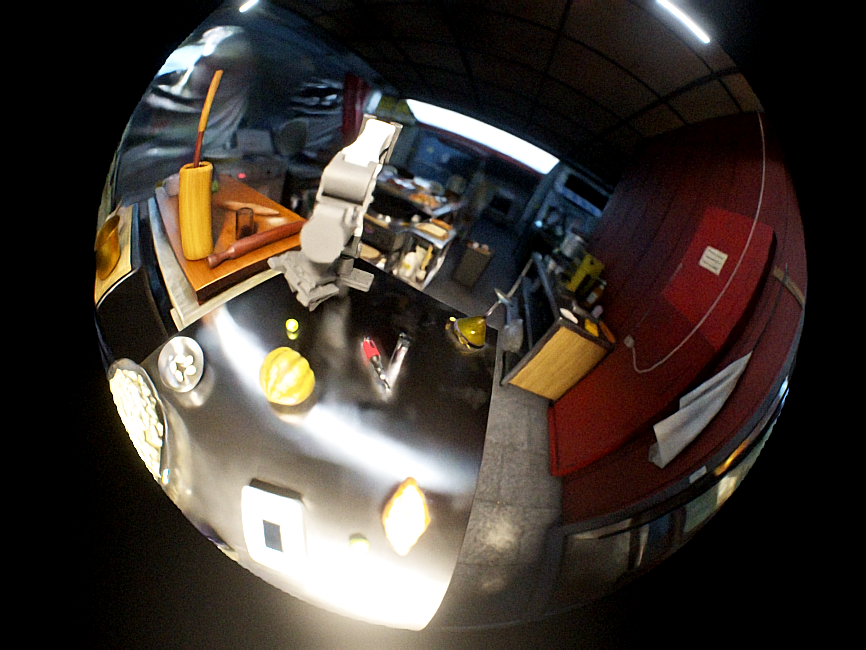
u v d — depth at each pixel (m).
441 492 0.242
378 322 0.526
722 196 0.561
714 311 0.497
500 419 1.275
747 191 0.321
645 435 0.635
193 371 0.173
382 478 0.234
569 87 1.641
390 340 0.495
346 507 0.169
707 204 0.710
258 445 0.177
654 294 1.085
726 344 0.382
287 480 0.160
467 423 0.382
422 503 0.191
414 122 8.013
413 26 1.424
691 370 0.517
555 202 8.244
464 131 5.169
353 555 0.100
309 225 0.221
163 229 0.323
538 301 2.132
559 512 0.698
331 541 0.108
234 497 0.079
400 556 0.122
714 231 0.575
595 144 2.657
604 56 0.871
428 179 8.498
